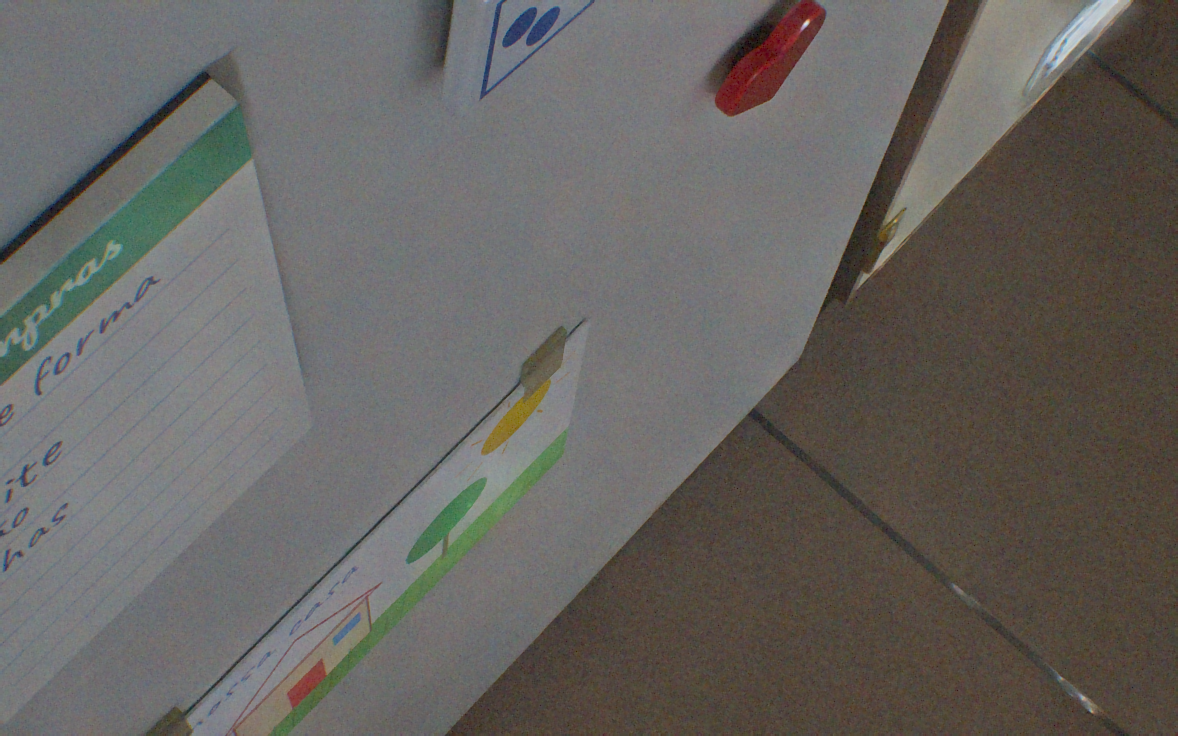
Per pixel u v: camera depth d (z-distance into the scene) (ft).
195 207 1.112
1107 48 4.488
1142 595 4.151
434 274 1.660
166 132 1.054
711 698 4.071
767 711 4.067
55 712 1.690
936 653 4.108
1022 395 4.262
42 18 0.904
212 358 1.302
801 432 4.228
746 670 4.089
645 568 4.141
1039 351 4.290
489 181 1.599
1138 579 4.160
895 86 2.739
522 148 1.606
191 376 1.295
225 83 1.098
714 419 3.704
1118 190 4.395
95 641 1.637
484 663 3.581
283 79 1.154
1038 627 4.127
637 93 1.757
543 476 2.723
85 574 1.407
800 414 4.238
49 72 0.942
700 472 4.199
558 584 3.615
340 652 2.434
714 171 2.222
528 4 1.265
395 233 1.506
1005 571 4.158
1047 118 4.437
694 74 1.863
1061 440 4.237
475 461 2.269
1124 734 4.075
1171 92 4.462
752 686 4.080
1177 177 4.407
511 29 1.269
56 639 1.459
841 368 4.268
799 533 4.169
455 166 1.506
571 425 2.621
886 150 3.286
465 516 2.449
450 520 2.394
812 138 2.534
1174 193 4.397
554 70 1.531
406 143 1.388
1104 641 4.123
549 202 1.781
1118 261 4.350
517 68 1.331
